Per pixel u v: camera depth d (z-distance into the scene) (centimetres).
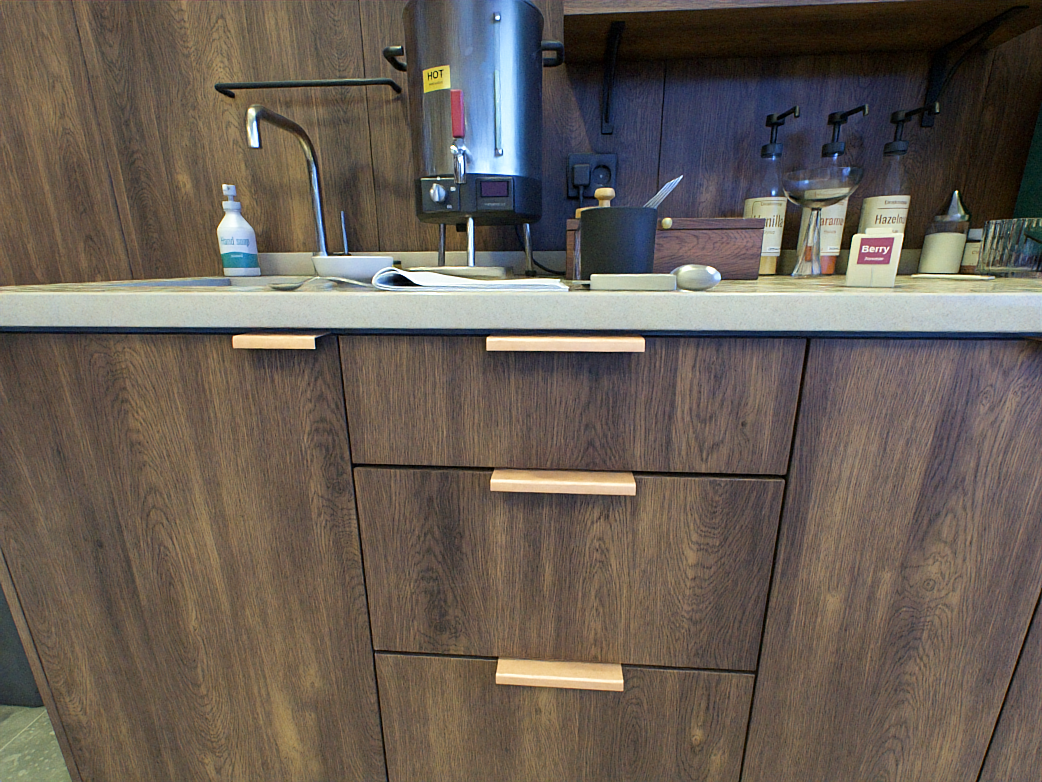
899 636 58.2
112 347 55.5
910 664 59.1
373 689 66.6
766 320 47.5
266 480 58.8
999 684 59.0
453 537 59.0
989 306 45.7
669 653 61.3
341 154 104.3
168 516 61.3
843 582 56.8
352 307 50.3
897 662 59.2
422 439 55.7
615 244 52.8
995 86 92.2
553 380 52.7
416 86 77.0
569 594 60.0
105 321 52.7
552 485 53.4
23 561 65.0
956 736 61.6
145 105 104.5
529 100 78.1
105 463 59.8
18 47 103.2
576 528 57.4
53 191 111.1
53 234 113.8
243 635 65.7
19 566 65.3
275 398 55.7
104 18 100.4
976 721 60.7
